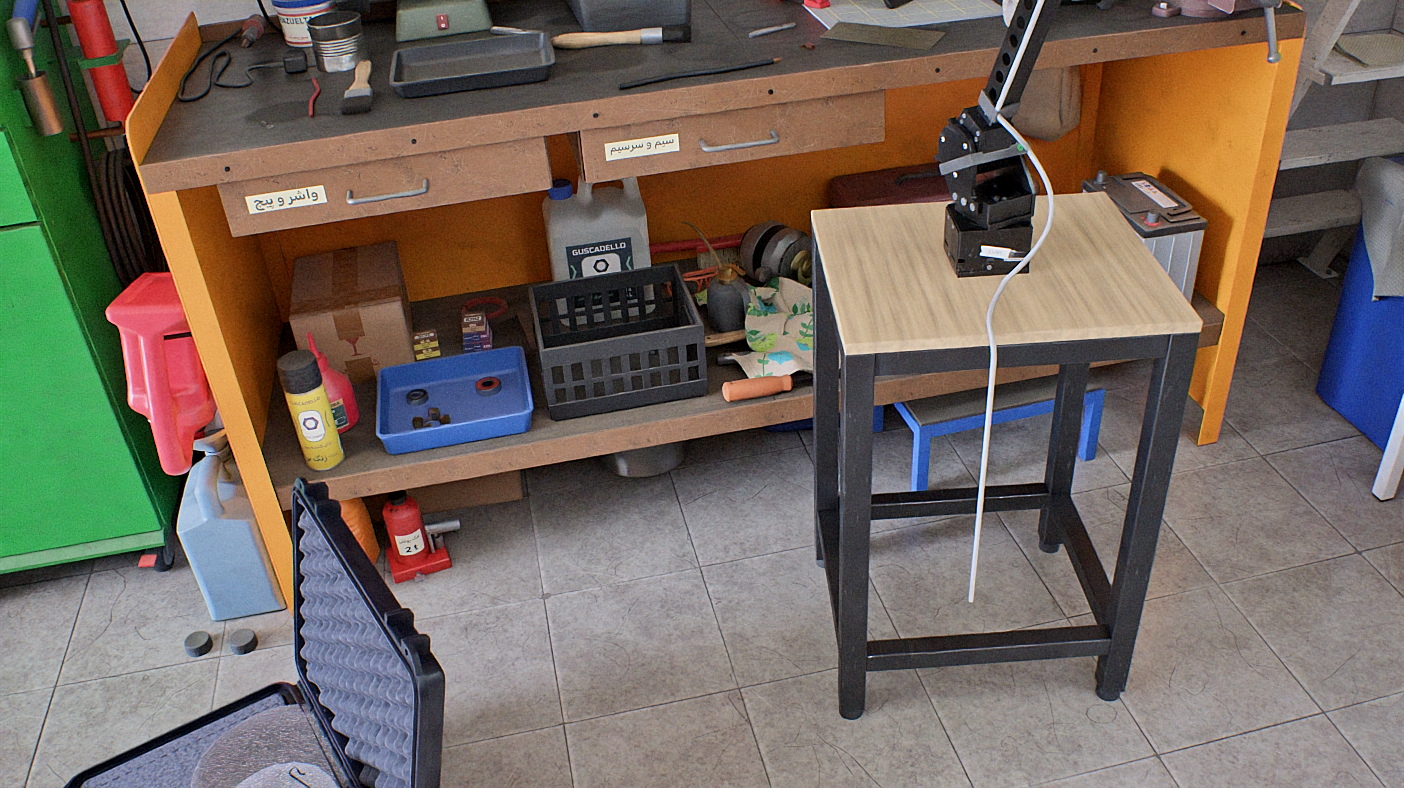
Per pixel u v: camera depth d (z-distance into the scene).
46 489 2.008
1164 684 1.805
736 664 1.903
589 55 1.840
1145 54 1.803
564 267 2.233
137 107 1.614
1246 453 2.268
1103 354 1.431
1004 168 1.534
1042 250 1.580
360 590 1.412
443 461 1.948
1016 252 1.513
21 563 2.065
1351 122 2.705
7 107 1.701
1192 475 2.224
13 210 1.739
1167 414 1.481
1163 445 1.509
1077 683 1.820
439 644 1.982
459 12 1.973
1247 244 2.049
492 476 2.256
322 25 1.889
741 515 2.215
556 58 1.839
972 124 1.460
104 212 1.989
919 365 1.434
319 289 2.167
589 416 2.046
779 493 2.263
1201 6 1.822
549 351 1.952
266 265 2.329
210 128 1.684
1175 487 2.198
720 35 1.883
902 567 2.068
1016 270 1.480
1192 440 2.309
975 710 1.790
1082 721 1.757
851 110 1.768
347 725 1.563
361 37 1.866
